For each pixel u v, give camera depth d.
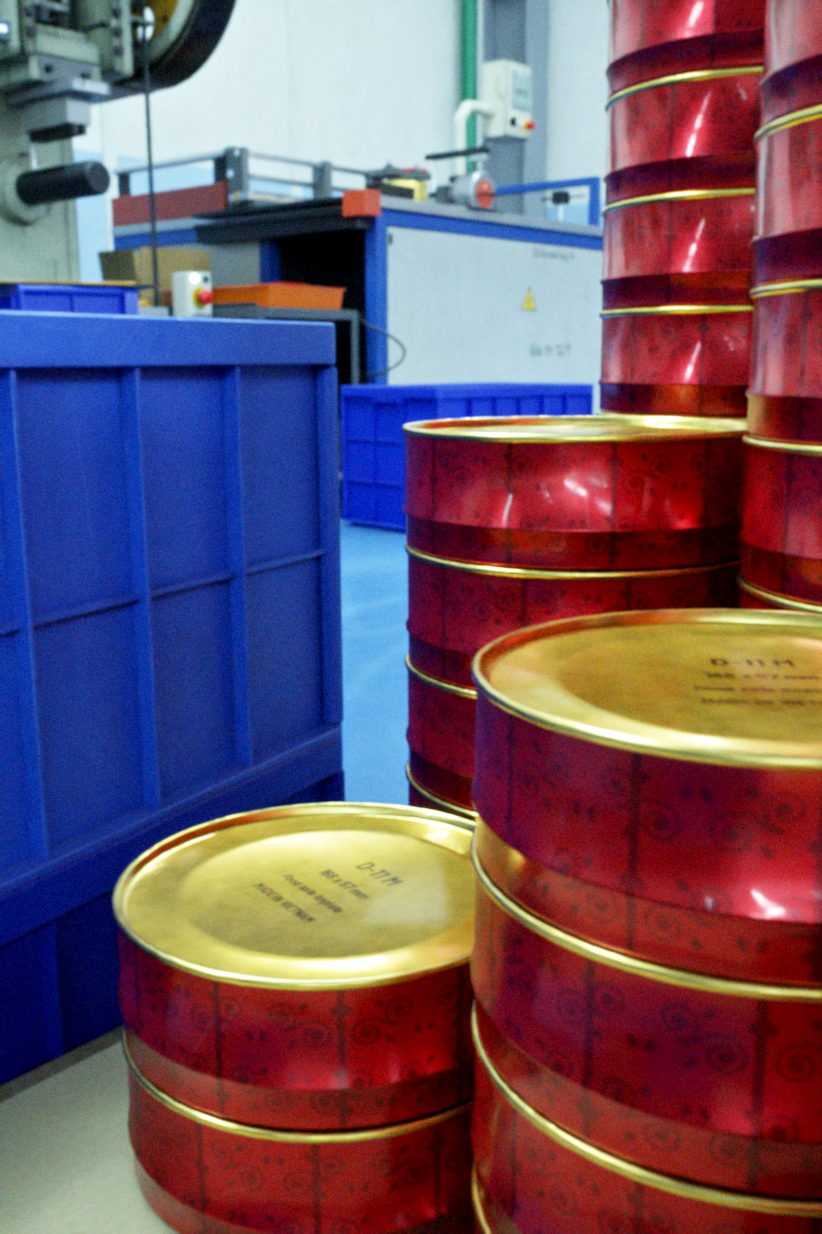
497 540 0.528
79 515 0.686
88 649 0.703
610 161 0.683
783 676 0.365
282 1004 0.412
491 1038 0.357
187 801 0.768
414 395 3.204
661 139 0.638
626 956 0.305
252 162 5.672
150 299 3.738
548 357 4.293
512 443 0.516
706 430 0.611
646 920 0.299
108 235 5.112
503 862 0.338
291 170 5.845
